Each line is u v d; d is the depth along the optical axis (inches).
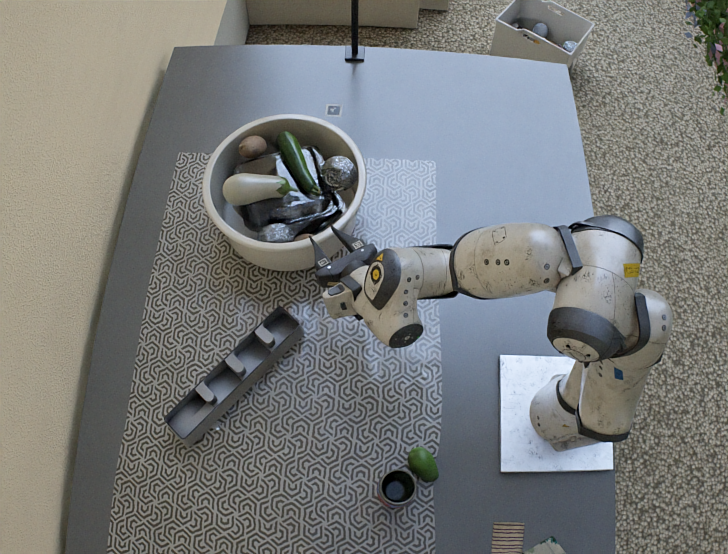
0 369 42.17
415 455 51.17
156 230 62.55
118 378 55.85
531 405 54.26
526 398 54.84
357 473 52.61
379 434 54.10
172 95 70.35
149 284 59.94
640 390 38.29
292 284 60.08
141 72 68.30
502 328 58.38
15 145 42.72
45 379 49.83
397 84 70.94
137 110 68.61
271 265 59.17
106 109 59.75
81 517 50.06
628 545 82.08
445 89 70.73
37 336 48.40
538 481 52.22
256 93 70.28
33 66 43.65
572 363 56.21
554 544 49.62
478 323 58.58
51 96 47.59
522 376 55.71
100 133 59.00
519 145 67.44
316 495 51.74
